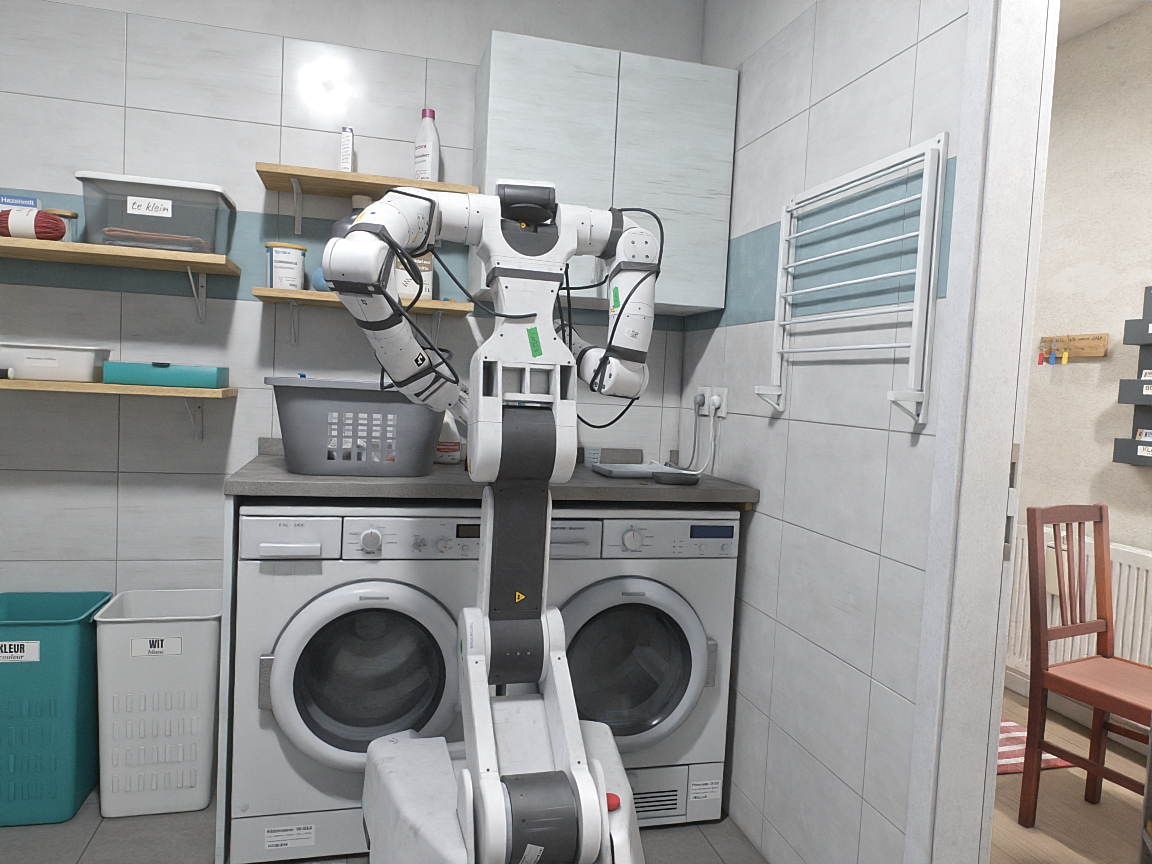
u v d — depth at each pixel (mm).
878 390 1669
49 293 2224
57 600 2249
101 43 2215
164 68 2258
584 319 2610
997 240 1408
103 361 2159
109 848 1960
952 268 1452
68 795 2060
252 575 1859
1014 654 3215
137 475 2310
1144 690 2145
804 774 1891
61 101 2200
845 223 1806
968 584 1442
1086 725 3022
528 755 1590
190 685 2108
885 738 1608
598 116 2253
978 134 1401
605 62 2248
